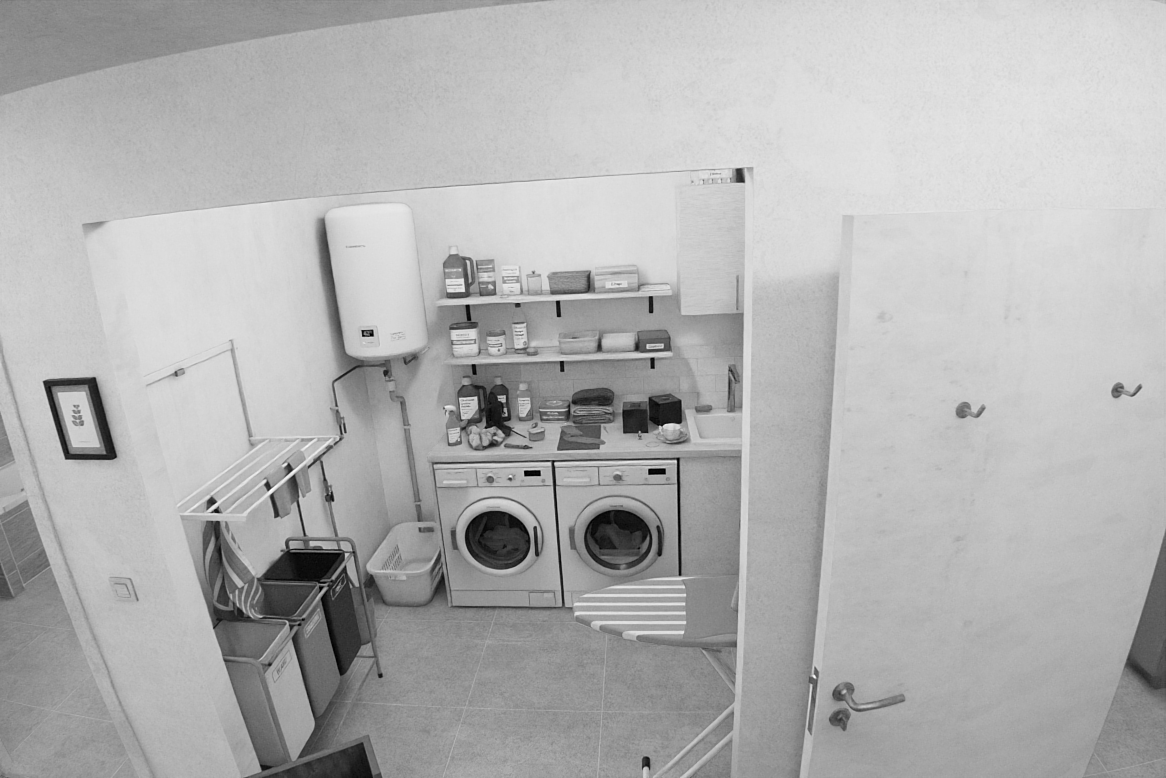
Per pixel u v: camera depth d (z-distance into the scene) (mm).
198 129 1366
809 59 1225
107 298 1541
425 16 1263
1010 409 1206
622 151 1308
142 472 1648
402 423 3781
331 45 1293
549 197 3332
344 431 3296
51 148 1405
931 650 1355
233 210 2484
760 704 1679
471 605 3404
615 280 3218
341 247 3046
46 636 3205
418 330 3272
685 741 2474
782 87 1245
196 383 2244
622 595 2021
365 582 3504
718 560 3213
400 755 2474
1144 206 1234
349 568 3411
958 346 1152
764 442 1463
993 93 1207
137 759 1982
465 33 1267
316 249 3172
